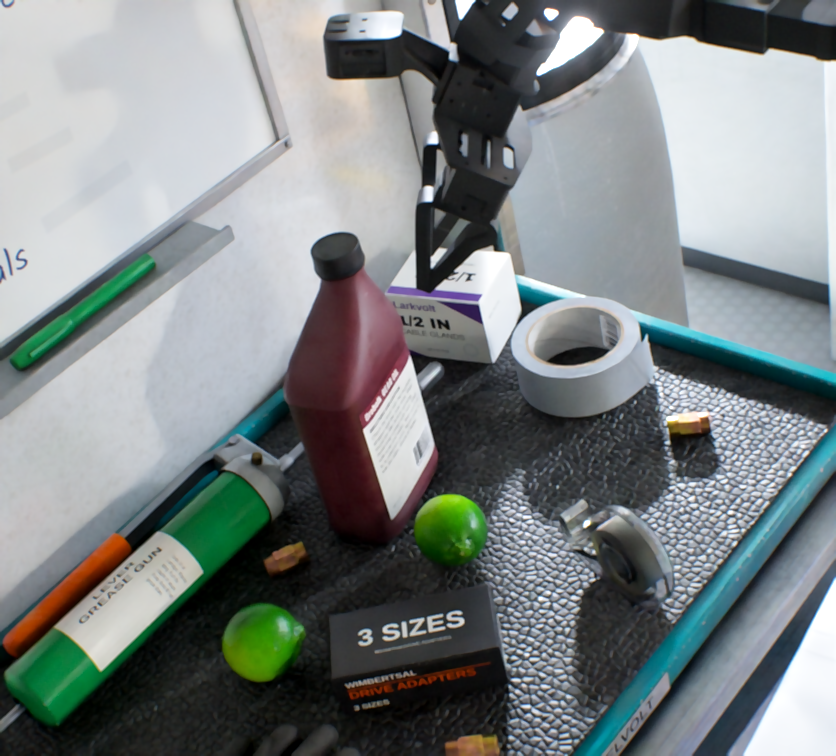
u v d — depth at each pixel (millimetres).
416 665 951
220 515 1092
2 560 1083
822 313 2723
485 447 1164
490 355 1240
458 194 801
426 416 1124
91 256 1051
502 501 1111
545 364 1160
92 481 1129
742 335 2723
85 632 1022
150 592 1050
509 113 836
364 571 1084
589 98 1721
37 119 980
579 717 937
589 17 768
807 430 1099
